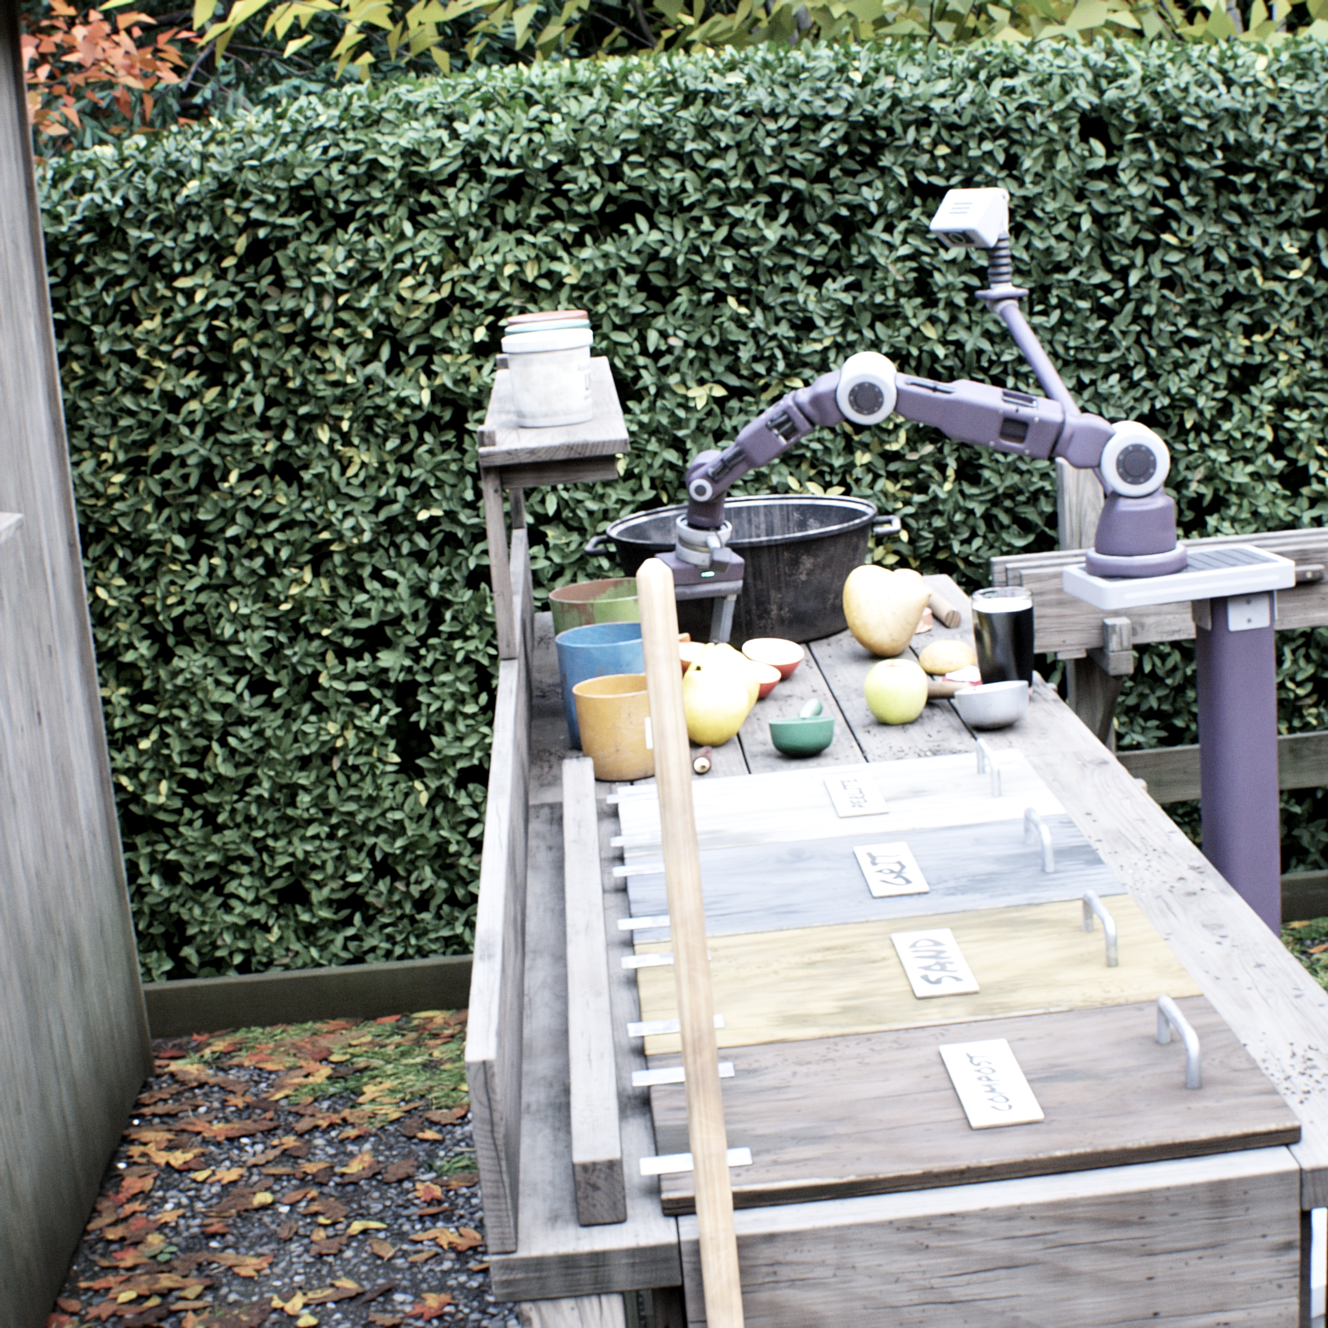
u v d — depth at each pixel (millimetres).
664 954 2040
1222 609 2939
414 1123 3957
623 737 2656
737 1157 1618
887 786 2498
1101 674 4216
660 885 2236
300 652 4420
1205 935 2013
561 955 2118
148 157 4498
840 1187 1576
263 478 4427
